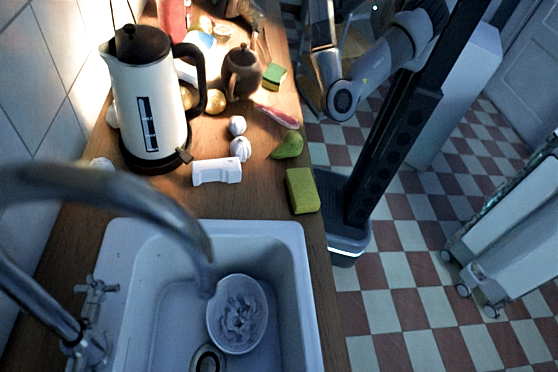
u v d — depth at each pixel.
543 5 2.596
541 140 2.624
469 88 1.708
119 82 0.493
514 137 2.790
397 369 1.347
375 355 1.365
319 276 0.553
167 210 0.190
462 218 2.006
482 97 3.150
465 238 1.499
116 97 0.524
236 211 0.601
